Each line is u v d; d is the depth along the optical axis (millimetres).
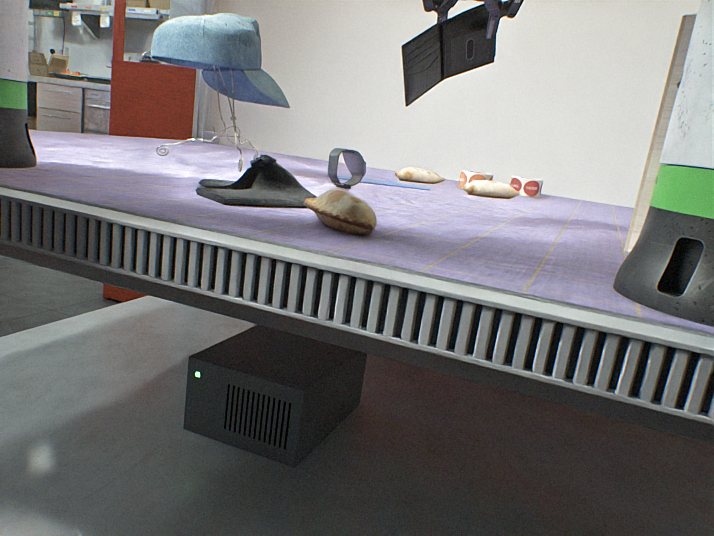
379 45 1718
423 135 1716
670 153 426
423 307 415
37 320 2243
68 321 1601
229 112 1935
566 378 390
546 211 1091
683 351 356
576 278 492
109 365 1368
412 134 1727
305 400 1034
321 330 489
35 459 982
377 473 1076
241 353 1147
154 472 991
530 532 966
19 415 1108
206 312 1824
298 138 1862
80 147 1116
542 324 384
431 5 807
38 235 534
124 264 503
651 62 1476
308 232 538
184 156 1239
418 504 1001
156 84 2288
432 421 1307
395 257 478
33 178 642
